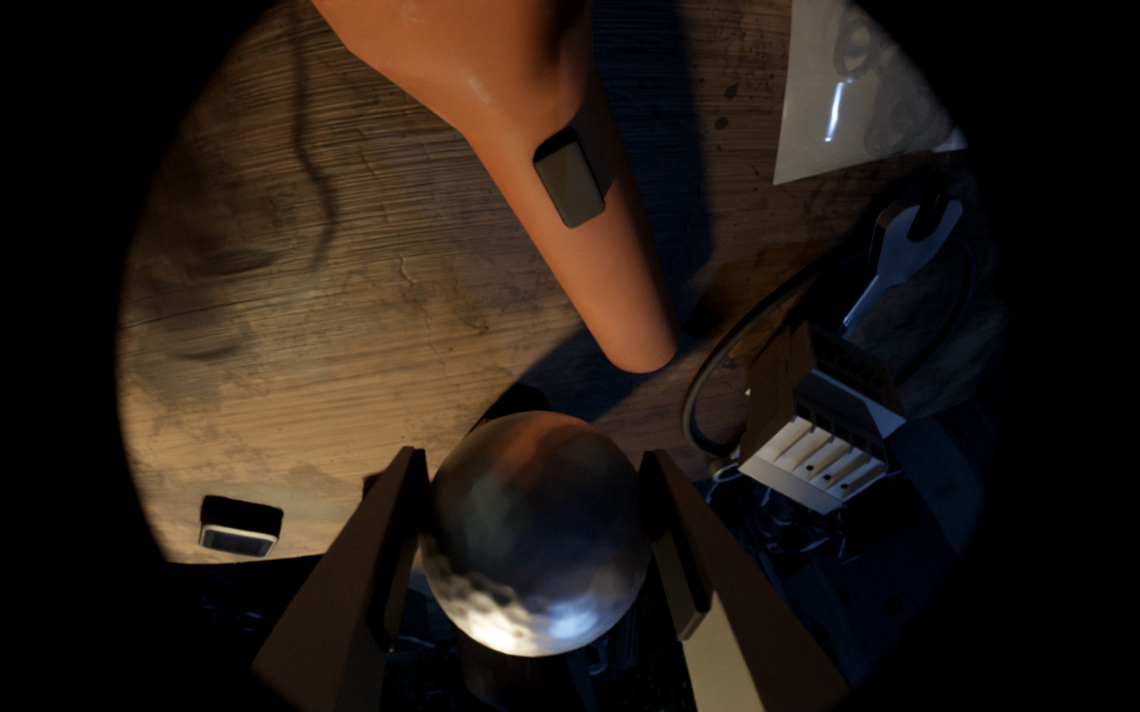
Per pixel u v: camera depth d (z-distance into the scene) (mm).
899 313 252
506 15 62
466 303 170
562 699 524
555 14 66
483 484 58
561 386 227
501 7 60
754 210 166
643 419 275
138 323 136
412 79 74
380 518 58
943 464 2514
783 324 230
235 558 317
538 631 53
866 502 4366
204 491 231
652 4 104
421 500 71
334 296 153
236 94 95
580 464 60
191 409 177
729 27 112
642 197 151
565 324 192
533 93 77
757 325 225
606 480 61
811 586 3526
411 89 78
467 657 560
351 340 170
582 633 55
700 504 67
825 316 234
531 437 63
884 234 173
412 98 110
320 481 248
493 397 221
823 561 3457
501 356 198
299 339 163
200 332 148
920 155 159
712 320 213
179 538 274
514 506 55
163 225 114
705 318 211
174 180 105
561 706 515
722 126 136
